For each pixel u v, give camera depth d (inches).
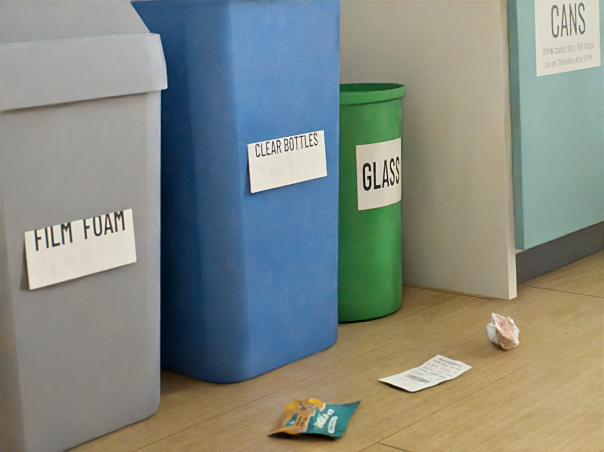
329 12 52.27
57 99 41.41
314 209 52.39
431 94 62.58
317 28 51.74
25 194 40.94
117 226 44.08
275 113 50.07
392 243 58.56
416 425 43.75
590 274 64.76
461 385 47.87
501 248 60.47
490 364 50.32
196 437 43.84
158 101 45.50
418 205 63.99
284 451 41.99
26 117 40.74
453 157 62.00
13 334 41.00
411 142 63.87
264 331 50.45
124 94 43.66
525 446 41.16
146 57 44.46
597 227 70.00
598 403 44.93
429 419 44.29
